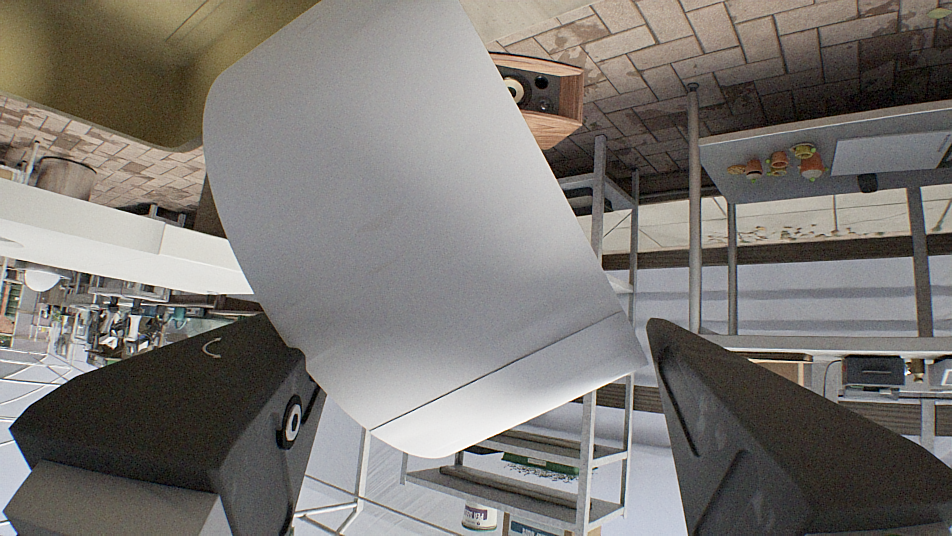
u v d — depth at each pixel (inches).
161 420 2.08
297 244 2.84
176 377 2.46
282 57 3.17
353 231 2.78
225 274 7.99
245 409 2.27
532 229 2.70
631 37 57.76
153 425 2.03
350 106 2.79
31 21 9.41
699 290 59.30
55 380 331.72
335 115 2.81
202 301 142.92
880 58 54.04
